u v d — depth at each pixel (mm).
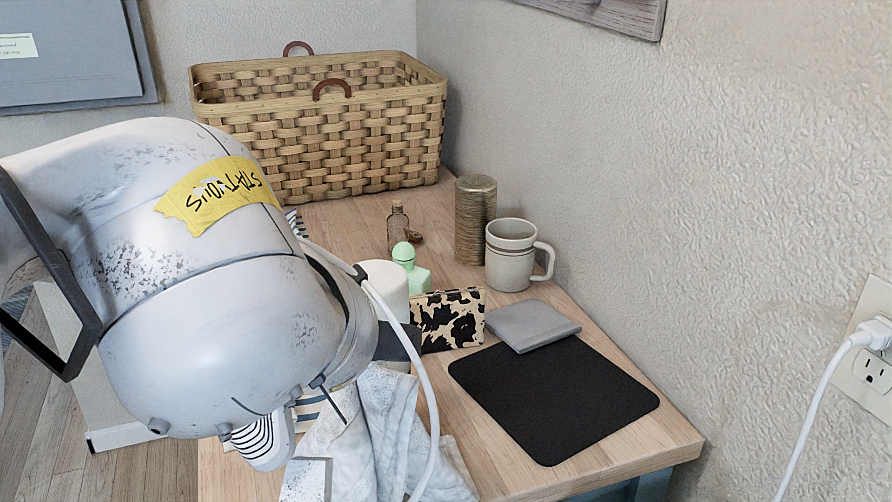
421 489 325
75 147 169
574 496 745
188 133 192
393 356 403
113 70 1273
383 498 582
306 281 194
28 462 1796
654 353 815
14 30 1187
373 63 1521
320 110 1175
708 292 698
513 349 852
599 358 835
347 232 1165
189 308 169
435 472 579
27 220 154
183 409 171
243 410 178
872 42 478
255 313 174
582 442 704
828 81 518
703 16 639
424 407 758
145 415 175
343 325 220
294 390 189
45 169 162
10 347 2263
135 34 1284
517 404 758
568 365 822
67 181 168
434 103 1253
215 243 178
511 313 909
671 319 769
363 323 329
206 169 188
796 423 608
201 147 192
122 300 172
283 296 182
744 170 620
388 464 549
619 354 850
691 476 781
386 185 1321
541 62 980
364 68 1575
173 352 166
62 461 1799
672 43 689
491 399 765
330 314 202
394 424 514
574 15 843
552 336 857
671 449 704
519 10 1022
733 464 704
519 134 1097
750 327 645
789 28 545
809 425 516
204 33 1417
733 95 618
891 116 473
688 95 678
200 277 172
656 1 683
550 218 1035
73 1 1196
